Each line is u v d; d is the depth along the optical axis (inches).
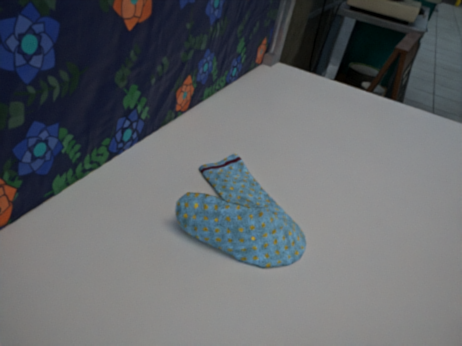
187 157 22.30
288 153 24.82
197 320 13.79
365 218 20.61
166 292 14.52
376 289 16.58
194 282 15.13
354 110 32.98
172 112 25.14
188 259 16.03
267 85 34.06
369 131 29.97
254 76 35.33
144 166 20.81
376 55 99.74
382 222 20.60
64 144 16.92
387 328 15.02
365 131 29.83
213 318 13.98
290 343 13.72
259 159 23.57
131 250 15.87
